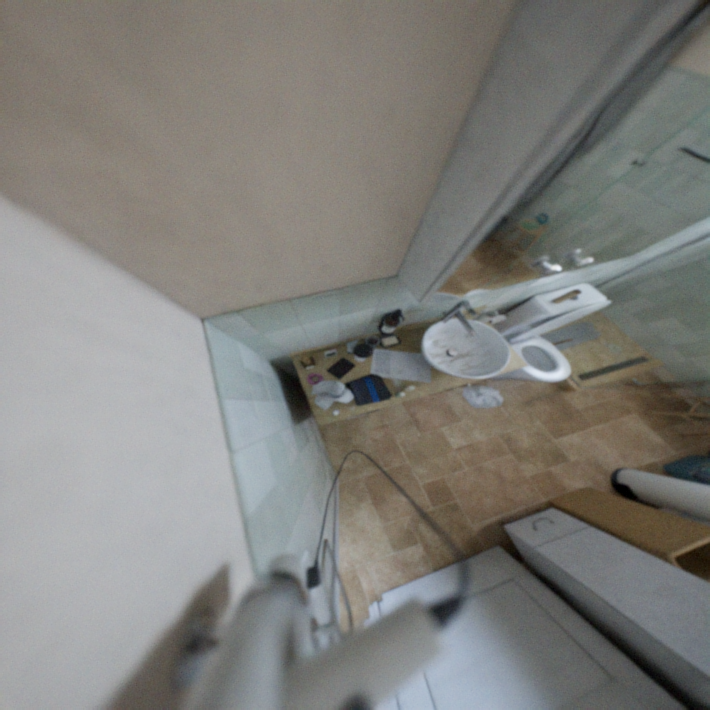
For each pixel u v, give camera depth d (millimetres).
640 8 130
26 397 158
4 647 110
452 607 163
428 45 184
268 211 289
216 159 220
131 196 231
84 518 160
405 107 220
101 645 141
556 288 1070
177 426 286
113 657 144
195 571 224
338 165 257
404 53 184
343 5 154
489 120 224
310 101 197
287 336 726
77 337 211
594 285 1238
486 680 753
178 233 285
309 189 275
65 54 144
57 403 174
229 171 233
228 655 147
